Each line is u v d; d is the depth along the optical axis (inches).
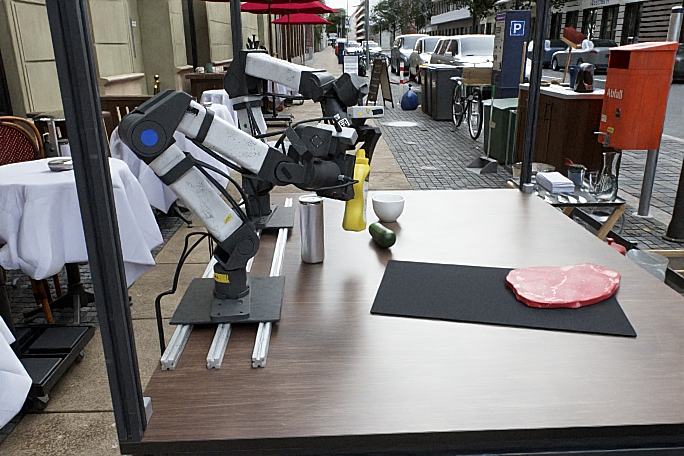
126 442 28.56
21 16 143.25
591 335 38.54
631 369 34.49
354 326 40.03
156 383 33.45
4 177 94.66
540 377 33.74
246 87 57.22
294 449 29.60
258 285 44.49
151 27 278.40
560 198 91.16
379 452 30.43
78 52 22.46
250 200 60.96
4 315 80.71
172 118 34.88
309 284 47.11
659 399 31.57
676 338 38.06
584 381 33.31
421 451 30.53
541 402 31.39
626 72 149.78
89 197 24.57
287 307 43.01
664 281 121.35
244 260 40.43
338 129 44.38
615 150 175.66
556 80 207.40
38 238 88.24
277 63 54.36
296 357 36.11
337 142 44.95
